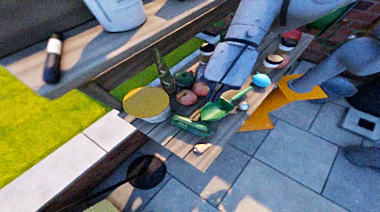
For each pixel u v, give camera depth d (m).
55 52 0.177
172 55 1.937
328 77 0.552
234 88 0.319
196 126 0.378
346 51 0.449
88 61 0.181
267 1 0.206
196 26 0.507
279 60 0.477
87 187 0.947
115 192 1.030
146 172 1.023
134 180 1.038
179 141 0.438
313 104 1.393
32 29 0.188
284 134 1.238
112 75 0.375
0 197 0.653
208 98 0.338
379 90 1.175
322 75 0.550
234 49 0.255
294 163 1.113
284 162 1.118
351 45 0.438
